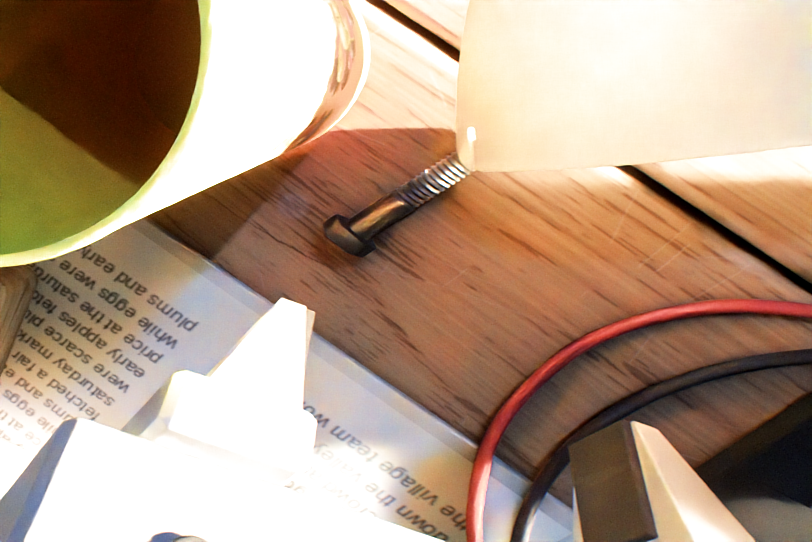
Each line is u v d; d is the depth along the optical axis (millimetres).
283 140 172
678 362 204
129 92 240
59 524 91
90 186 184
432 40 221
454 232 219
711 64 142
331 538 100
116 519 94
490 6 181
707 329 199
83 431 101
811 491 187
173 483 99
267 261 244
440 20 208
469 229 217
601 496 146
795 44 134
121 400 275
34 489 95
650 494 139
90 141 211
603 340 206
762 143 141
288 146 190
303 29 149
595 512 145
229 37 110
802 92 135
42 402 290
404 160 220
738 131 143
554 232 209
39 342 284
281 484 115
